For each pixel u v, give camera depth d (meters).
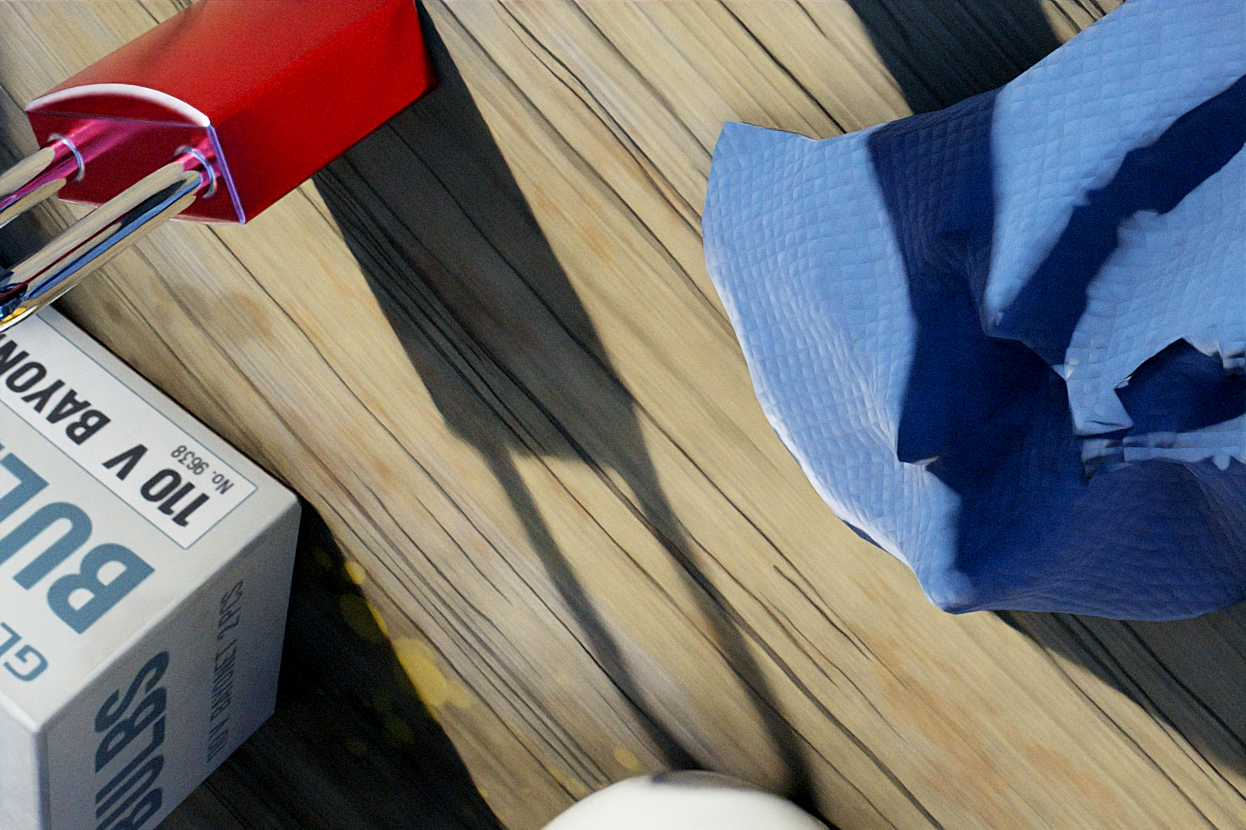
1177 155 0.205
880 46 0.236
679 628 0.304
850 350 0.233
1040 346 0.210
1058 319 0.209
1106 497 0.219
